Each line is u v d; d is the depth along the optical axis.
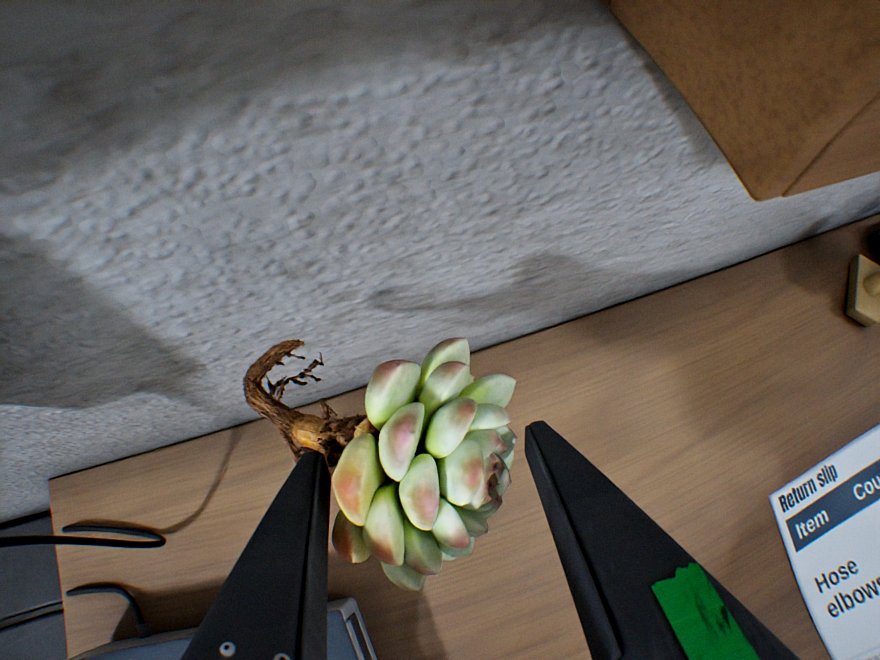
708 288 0.331
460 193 0.155
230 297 0.165
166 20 0.070
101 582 0.258
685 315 0.324
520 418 0.300
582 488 0.099
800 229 0.321
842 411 0.296
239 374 0.229
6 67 0.065
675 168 0.180
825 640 0.242
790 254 0.343
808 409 0.298
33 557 0.339
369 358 0.268
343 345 0.239
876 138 0.060
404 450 0.096
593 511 0.093
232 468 0.289
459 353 0.123
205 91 0.088
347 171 0.128
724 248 0.298
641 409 0.301
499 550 0.273
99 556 0.264
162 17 0.069
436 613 0.260
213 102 0.092
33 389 0.167
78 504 0.276
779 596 0.253
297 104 0.101
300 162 0.119
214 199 0.119
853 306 0.311
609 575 0.079
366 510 0.099
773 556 0.263
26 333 0.133
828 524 0.268
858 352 0.313
